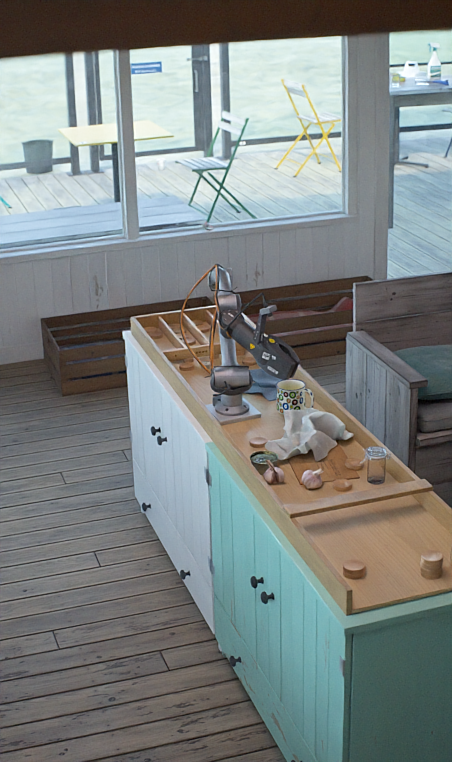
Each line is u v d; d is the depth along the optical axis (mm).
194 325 4319
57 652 3861
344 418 3549
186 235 6341
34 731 3480
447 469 4471
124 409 5698
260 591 3233
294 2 988
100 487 4952
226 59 10634
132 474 5056
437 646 2740
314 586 2788
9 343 6268
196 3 963
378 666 2703
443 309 4874
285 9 988
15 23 922
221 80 10728
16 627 4001
